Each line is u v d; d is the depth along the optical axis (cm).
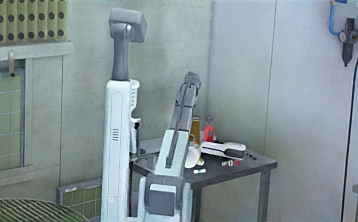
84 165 446.5
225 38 483.0
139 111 465.5
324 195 437.4
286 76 449.2
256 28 462.8
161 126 479.7
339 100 422.8
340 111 423.1
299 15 437.4
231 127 487.2
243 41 471.8
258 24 461.2
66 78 426.2
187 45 480.2
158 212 281.9
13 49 394.1
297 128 447.1
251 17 464.8
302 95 441.8
